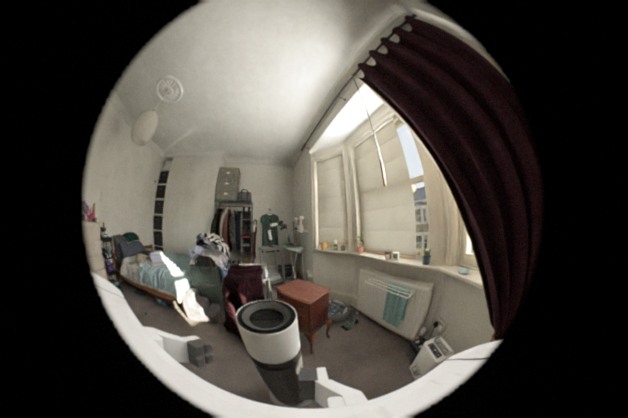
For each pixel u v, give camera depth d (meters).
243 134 2.183
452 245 0.577
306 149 2.713
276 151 2.997
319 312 0.936
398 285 0.912
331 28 0.460
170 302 0.740
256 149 2.806
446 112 0.275
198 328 0.680
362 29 0.411
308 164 2.547
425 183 0.921
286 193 3.592
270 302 0.484
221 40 0.356
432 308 0.597
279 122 2.010
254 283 0.991
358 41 0.580
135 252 0.748
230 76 0.904
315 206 2.240
